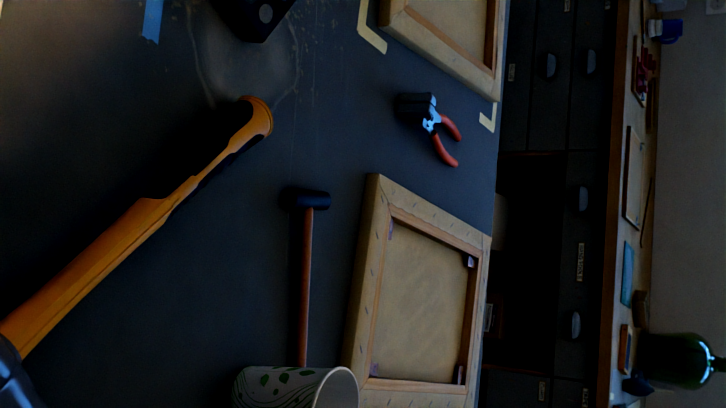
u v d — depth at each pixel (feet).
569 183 7.597
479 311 3.889
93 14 1.817
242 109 2.171
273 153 2.445
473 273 3.875
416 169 3.362
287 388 2.147
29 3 1.666
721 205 8.539
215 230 2.206
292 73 2.532
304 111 2.596
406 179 3.277
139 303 1.954
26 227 1.666
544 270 9.473
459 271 3.778
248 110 2.177
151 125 1.984
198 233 2.144
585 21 7.843
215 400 2.214
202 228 2.158
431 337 3.498
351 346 2.800
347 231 2.852
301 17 2.574
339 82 2.791
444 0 3.595
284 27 2.490
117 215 1.888
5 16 1.616
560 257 7.501
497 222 8.385
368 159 2.986
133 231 1.776
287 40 2.505
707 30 8.999
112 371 1.879
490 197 4.173
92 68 1.816
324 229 2.714
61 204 1.744
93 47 1.818
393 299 3.164
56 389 1.738
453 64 3.563
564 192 7.610
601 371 6.962
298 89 2.564
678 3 8.742
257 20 2.223
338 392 2.293
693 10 9.134
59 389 1.745
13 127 1.635
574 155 7.626
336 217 2.783
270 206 2.435
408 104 3.148
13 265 1.639
